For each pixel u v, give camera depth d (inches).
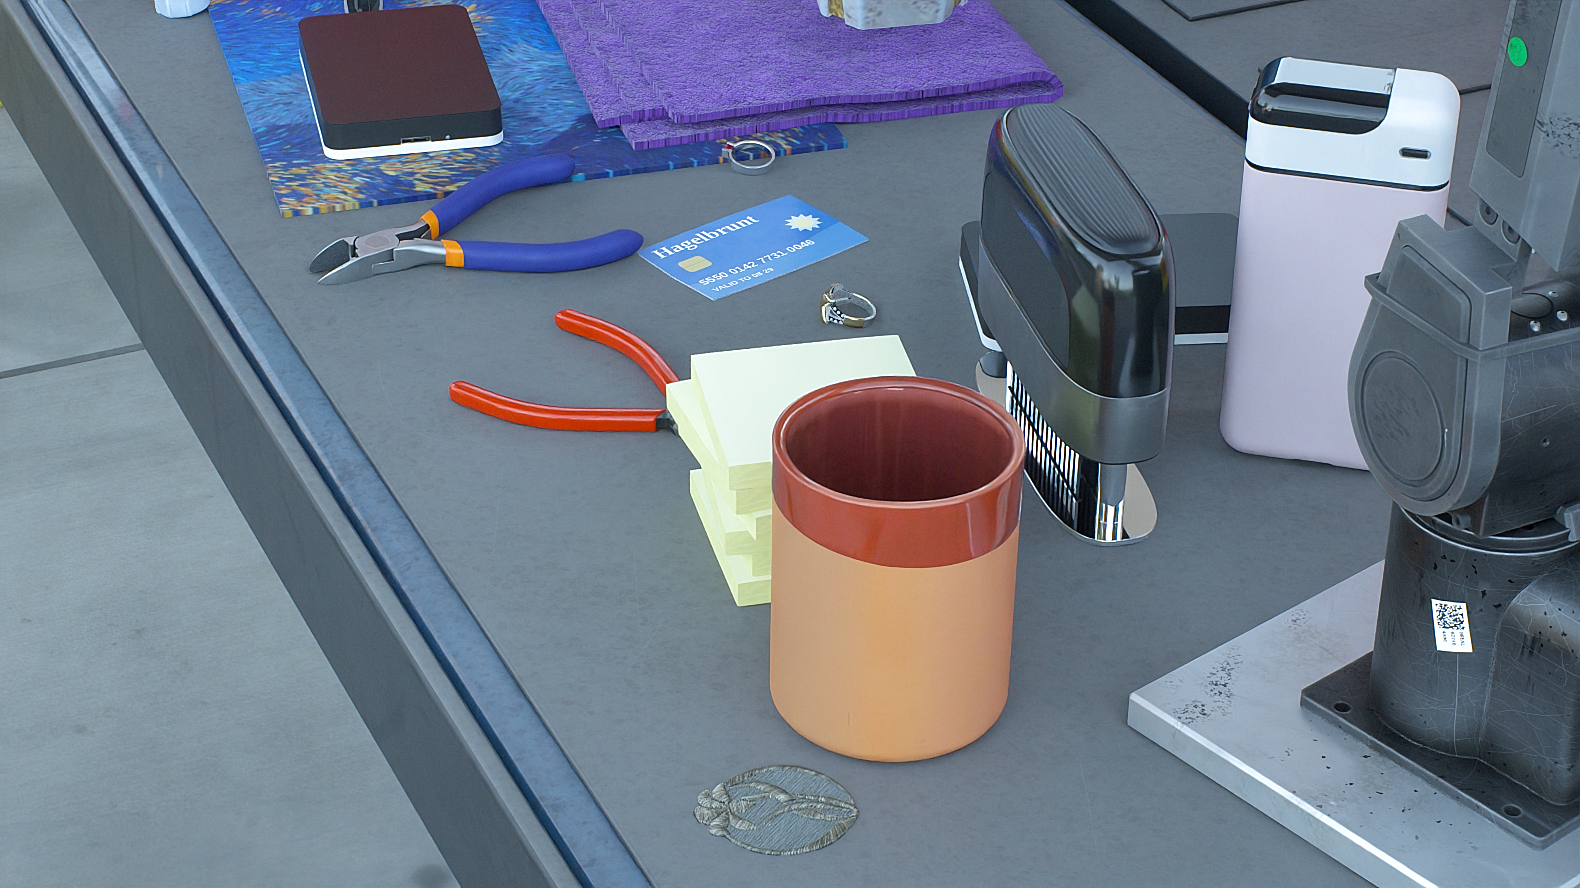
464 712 42.24
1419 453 38.34
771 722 42.28
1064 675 43.24
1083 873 39.71
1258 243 45.99
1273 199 45.58
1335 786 40.33
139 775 95.95
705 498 46.16
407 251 52.42
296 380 49.87
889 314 51.56
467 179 55.15
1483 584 39.20
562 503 46.72
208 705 98.95
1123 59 59.83
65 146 58.32
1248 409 47.41
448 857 43.61
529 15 60.94
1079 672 43.31
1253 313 46.58
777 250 53.27
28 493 109.05
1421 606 39.84
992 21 59.55
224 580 104.74
